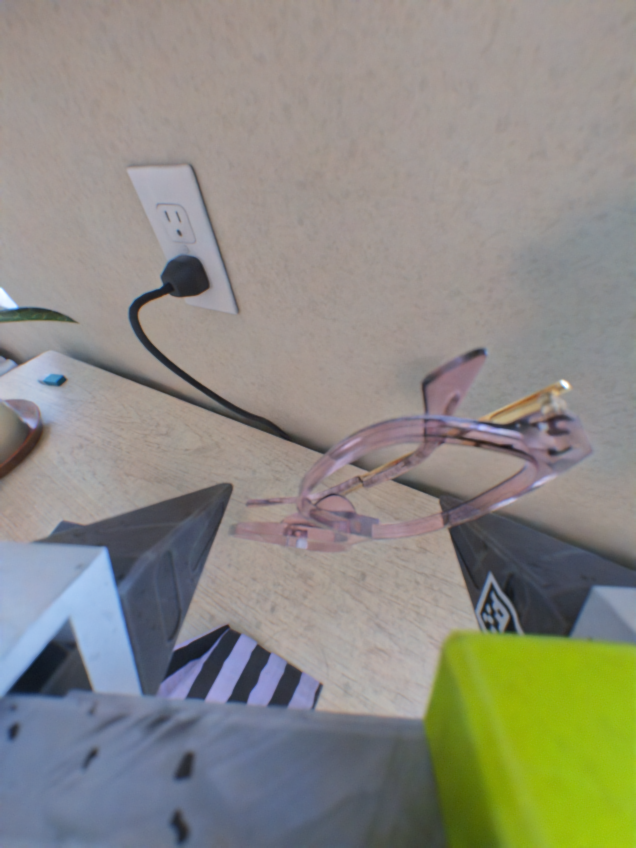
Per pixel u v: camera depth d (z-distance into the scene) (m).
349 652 0.245
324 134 0.169
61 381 0.525
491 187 0.151
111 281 0.372
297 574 0.288
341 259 0.214
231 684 0.232
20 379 0.552
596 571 0.063
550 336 0.185
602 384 0.190
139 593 0.058
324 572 0.286
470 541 0.086
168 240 0.272
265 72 0.162
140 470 0.388
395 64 0.138
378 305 0.225
